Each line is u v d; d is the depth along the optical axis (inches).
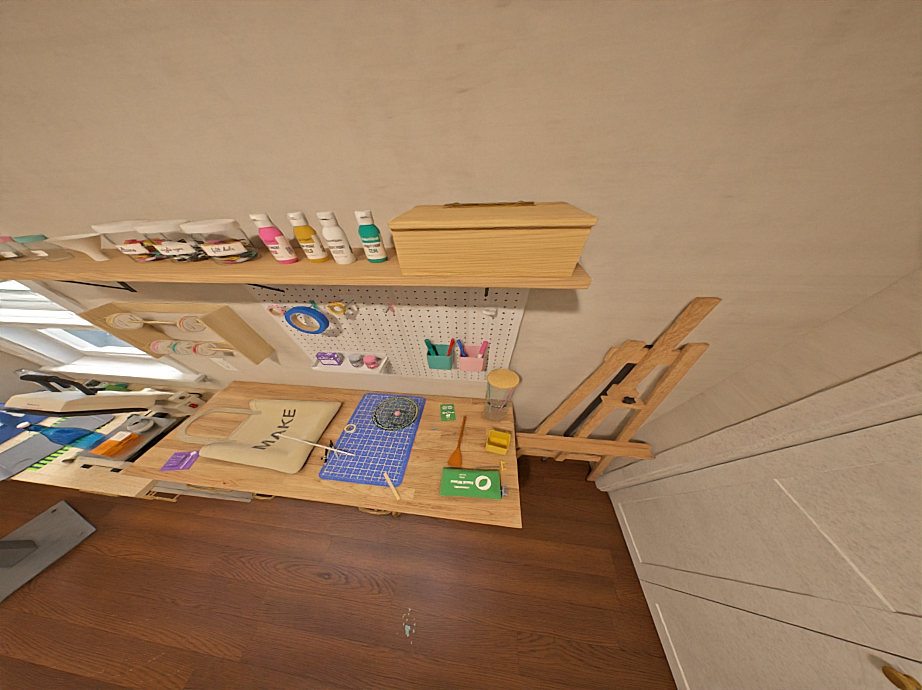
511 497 30.09
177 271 17.61
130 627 42.72
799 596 23.66
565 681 36.71
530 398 41.38
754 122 12.85
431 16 11.29
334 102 14.04
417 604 43.77
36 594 46.60
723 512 31.56
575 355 30.52
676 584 37.18
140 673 38.67
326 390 46.14
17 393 52.35
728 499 31.09
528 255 13.32
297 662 39.01
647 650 38.77
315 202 18.76
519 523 27.87
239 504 58.23
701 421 33.76
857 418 20.02
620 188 15.86
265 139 15.84
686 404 36.38
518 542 50.48
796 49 10.92
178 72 13.75
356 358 31.97
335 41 12.20
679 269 19.88
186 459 35.65
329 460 34.70
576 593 44.19
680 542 37.44
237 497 53.32
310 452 35.92
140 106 15.18
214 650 40.30
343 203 18.59
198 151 16.83
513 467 33.08
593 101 12.88
